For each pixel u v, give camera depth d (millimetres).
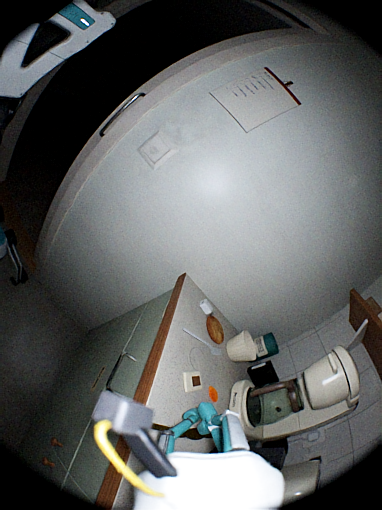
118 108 338
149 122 323
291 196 349
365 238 333
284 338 565
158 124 324
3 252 359
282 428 169
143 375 199
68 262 563
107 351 400
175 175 377
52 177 1106
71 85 1411
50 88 995
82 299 648
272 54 161
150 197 409
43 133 1089
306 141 277
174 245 455
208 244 439
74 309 711
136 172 384
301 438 145
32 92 252
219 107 286
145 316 461
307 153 291
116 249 492
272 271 443
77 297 652
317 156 286
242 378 374
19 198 714
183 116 308
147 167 376
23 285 577
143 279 524
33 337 484
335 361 174
